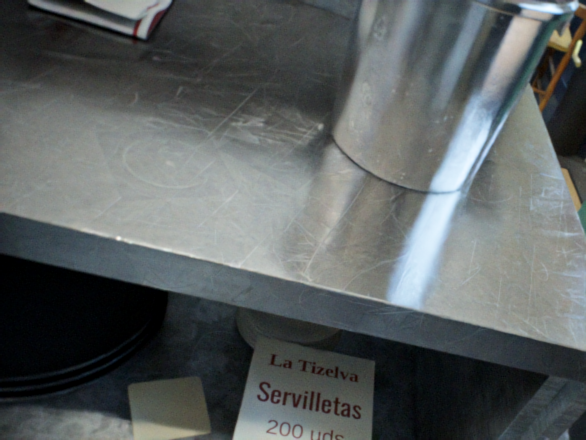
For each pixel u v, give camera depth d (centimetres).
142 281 42.1
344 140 55.7
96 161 44.1
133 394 78.0
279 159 52.2
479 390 68.3
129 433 74.4
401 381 95.2
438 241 51.5
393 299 44.3
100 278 83.9
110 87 51.3
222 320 91.8
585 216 170.5
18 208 38.4
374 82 50.2
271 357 79.3
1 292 77.0
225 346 88.5
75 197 40.8
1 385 70.7
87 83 50.6
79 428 72.7
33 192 39.8
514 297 49.4
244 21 69.6
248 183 48.3
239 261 41.7
